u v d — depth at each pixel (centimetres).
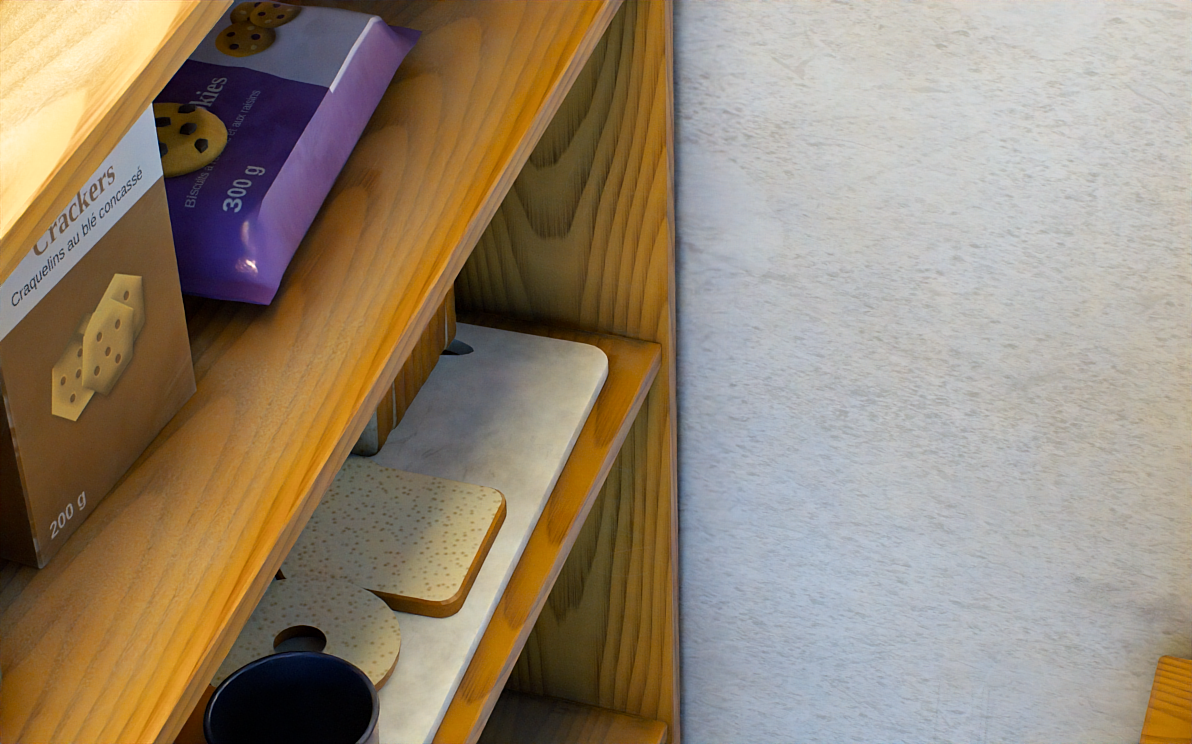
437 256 128.0
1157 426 168.8
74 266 108.4
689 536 187.0
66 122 90.5
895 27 157.1
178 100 129.6
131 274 112.8
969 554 180.0
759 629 190.4
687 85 164.0
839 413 176.1
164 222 114.3
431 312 126.8
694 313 174.7
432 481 157.4
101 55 93.7
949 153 161.2
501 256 170.6
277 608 148.9
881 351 171.9
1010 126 158.7
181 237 123.4
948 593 182.8
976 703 188.2
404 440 162.4
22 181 87.9
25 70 93.0
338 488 157.2
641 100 159.9
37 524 110.5
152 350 115.9
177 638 108.5
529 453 161.2
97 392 112.5
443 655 148.2
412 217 130.5
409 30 139.5
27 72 92.9
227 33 134.3
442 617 150.2
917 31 156.8
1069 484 173.8
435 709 145.0
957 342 169.6
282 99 129.5
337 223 130.3
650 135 161.3
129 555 112.4
